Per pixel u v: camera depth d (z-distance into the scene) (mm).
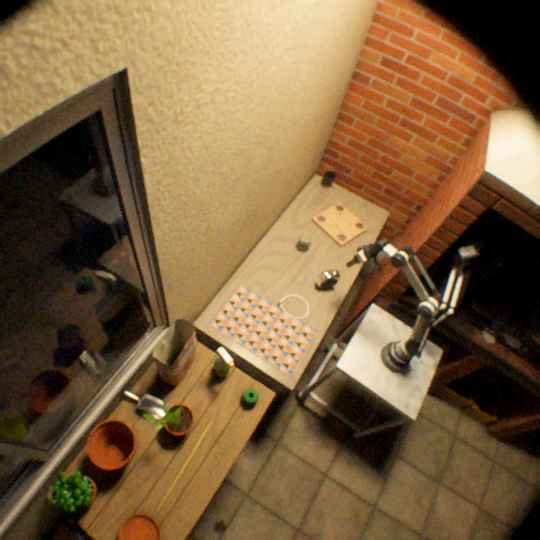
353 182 2271
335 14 1064
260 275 1876
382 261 2509
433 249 1522
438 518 1996
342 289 1875
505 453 2226
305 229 2074
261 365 1618
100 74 468
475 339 1766
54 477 1190
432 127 1691
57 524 1538
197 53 621
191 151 820
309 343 1691
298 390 2368
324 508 2004
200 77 676
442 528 1964
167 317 1363
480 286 1959
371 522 1975
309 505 2009
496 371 2401
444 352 2240
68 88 437
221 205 1189
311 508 2000
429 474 2137
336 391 2386
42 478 1110
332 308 1808
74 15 368
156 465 1260
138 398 1352
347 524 1964
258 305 1775
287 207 2193
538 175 1021
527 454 2223
